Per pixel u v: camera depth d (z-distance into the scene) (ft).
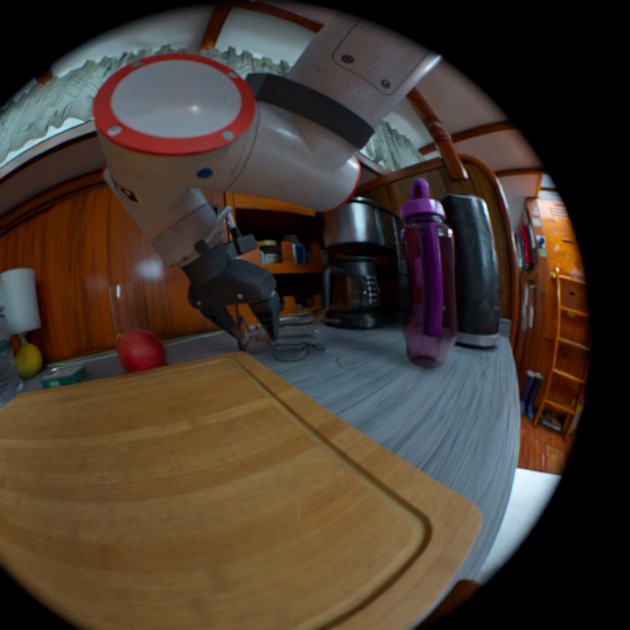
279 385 0.541
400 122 1.029
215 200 1.550
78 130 0.416
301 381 0.694
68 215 1.031
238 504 0.201
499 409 0.208
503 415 0.181
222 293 0.721
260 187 0.343
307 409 0.409
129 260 1.400
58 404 0.445
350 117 0.167
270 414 0.411
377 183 1.397
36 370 0.945
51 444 0.255
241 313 1.842
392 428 0.360
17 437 0.221
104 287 1.358
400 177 1.111
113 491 0.195
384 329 1.252
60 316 1.217
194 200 0.489
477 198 0.344
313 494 0.201
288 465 0.264
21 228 0.795
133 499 0.190
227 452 0.307
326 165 0.297
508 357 0.374
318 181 0.338
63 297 1.201
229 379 0.616
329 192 0.379
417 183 0.400
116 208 1.229
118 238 1.313
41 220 0.913
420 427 0.325
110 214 1.222
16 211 0.627
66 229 1.064
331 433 0.319
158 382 0.631
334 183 0.351
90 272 1.275
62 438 0.289
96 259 1.273
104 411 0.437
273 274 2.037
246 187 0.339
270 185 0.338
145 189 0.279
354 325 1.298
